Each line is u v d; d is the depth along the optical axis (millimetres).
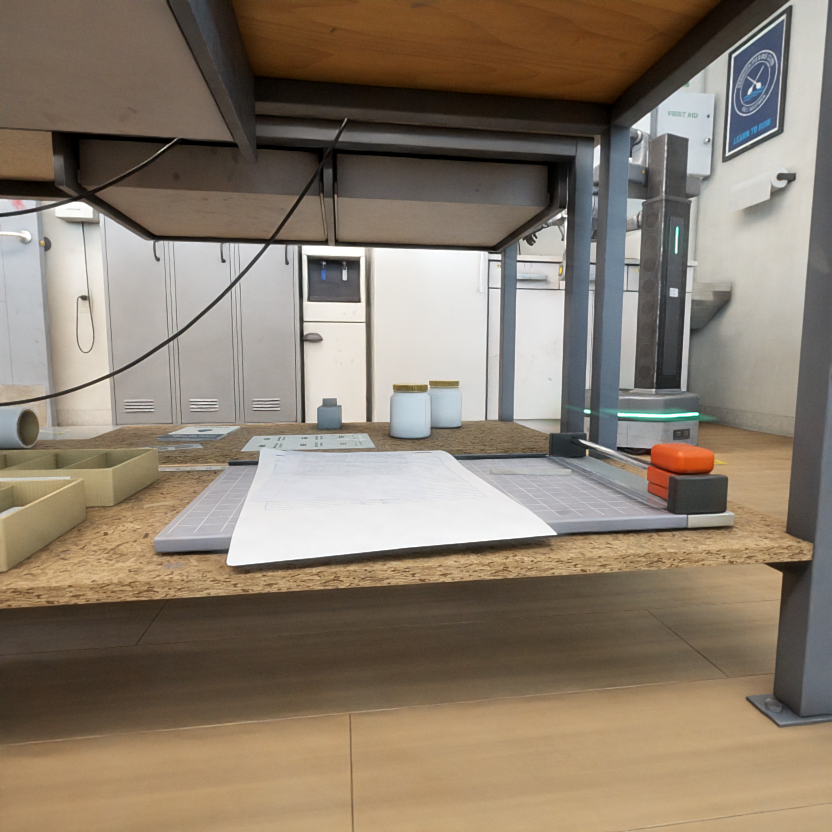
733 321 3049
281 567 485
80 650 708
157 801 467
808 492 557
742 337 2982
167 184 1059
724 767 507
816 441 547
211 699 607
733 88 3014
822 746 535
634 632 758
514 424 1549
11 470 665
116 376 2530
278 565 490
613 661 685
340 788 482
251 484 720
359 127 1022
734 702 604
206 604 841
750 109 2892
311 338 2672
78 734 550
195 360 2575
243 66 759
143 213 1237
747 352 2947
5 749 529
